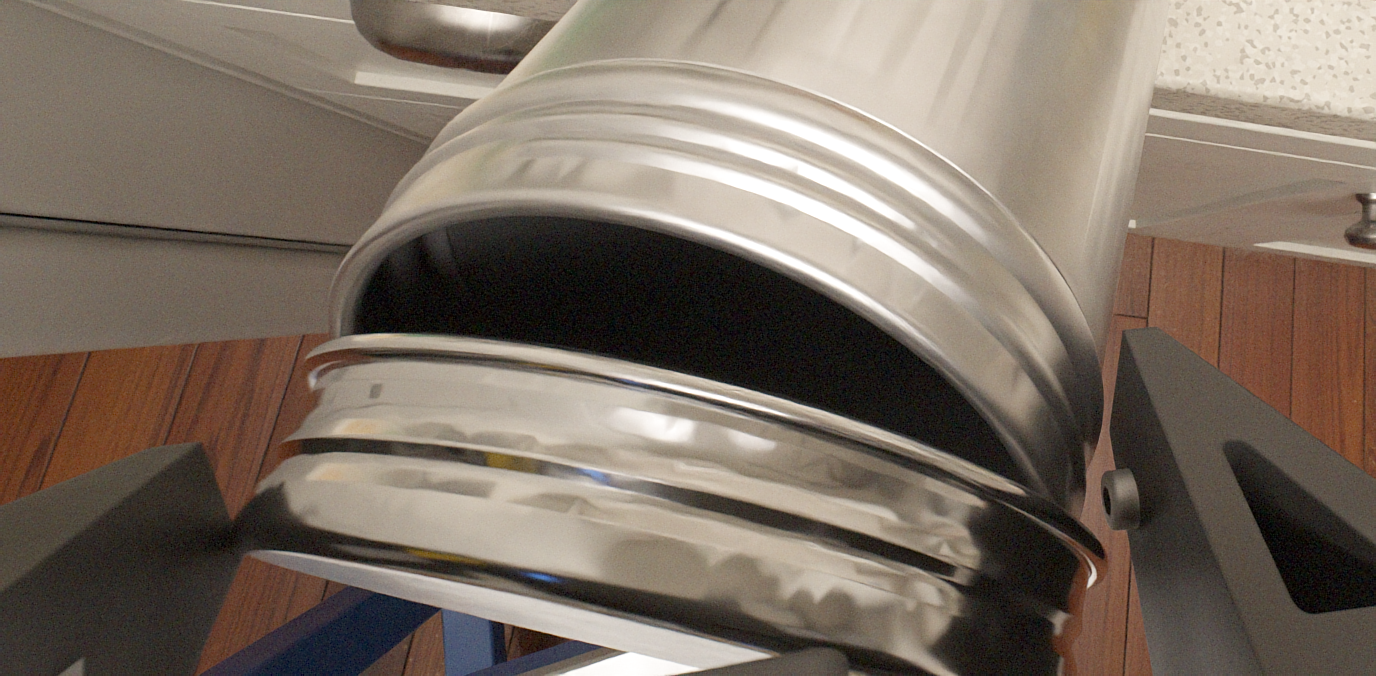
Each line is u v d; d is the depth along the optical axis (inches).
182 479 4.02
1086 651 43.67
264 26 21.32
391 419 3.78
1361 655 3.59
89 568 3.52
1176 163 26.88
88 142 23.60
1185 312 47.61
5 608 3.16
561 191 3.81
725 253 7.22
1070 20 5.42
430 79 27.65
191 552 4.07
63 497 3.73
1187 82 12.61
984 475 3.86
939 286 3.95
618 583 3.32
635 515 3.44
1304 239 40.75
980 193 4.27
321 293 34.76
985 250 4.21
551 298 6.18
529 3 12.26
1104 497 4.83
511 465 3.52
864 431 3.66
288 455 4.09
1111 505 4.73
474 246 5.66
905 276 3.88
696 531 3.44
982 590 3.86
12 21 21.13
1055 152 4.83
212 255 28.79
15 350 22.86
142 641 3.78
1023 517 4.02
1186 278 48.00
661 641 4.11
